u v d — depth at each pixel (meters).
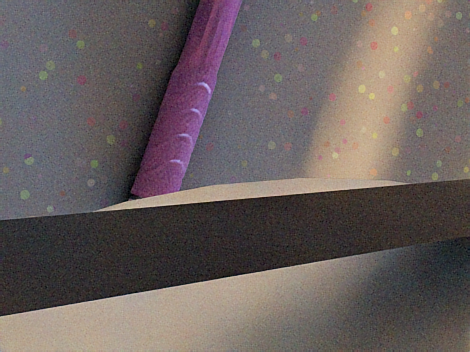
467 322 0.051
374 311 0.052
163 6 0.227
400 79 0.253
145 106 0.228
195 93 0.222
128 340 0.052
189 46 0.224
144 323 0.053
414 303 0.053
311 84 0.243
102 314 0.055
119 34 0.224
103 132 0.224
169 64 0.229
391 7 0.250
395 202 0.053
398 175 0.255
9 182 0.217
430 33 0.255
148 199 0.071
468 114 0.261
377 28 0.249
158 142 0.222
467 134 0.262
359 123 0.249
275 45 0.239
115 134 0.226
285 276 0.056
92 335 0.053
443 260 0.058
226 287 0.055
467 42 0.259
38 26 0.217
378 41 0.249
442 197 0.056
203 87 0.223
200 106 0.223
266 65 0.238
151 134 0.225
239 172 0.238
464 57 0.259
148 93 0.228
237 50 0.235
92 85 0.222
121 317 0.054
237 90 0.236
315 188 0.068
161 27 0.227
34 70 0.217
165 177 0.221
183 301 0.054
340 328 0.050
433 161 0.259
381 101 0.251
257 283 0.055
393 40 0.251
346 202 0.051
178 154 0.222
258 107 0.238
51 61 0.219
